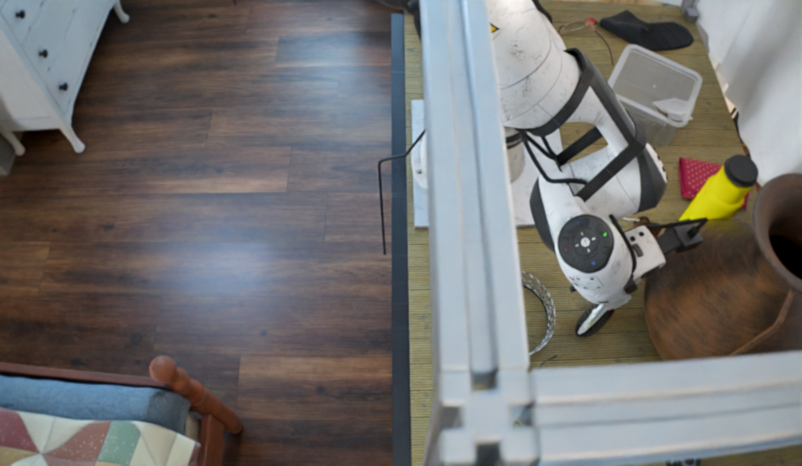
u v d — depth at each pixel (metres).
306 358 1.898
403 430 0.985
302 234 2.107
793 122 1.059
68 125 2.171
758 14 1.173
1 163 2.189
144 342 1.918
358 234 2.107
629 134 0.713
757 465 0.935
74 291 2.002
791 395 0.196
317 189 2.194
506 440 0.186
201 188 2.200
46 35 1.971
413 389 1.015
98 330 1.935
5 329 1.928
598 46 1.392
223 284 2.018
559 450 0.184
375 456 1.753
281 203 2.167
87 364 1.877
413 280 1.111
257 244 2.090
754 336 0.814
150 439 1.168
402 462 0.960
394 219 1.174
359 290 2.008
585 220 0.733
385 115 2.353
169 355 1.898
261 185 2.204
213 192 2.191
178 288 2.010
